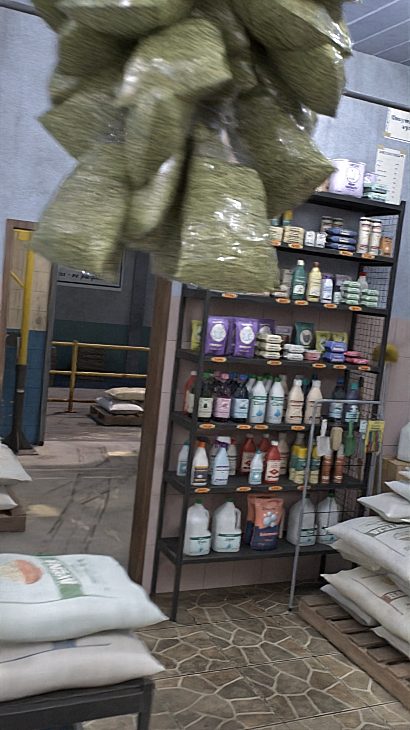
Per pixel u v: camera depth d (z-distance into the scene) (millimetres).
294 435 4462
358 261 4446
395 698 3360
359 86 4299
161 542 4080
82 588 1598
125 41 994
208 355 3782
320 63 918
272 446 4046
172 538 4157
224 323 3806
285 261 4261
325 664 3602
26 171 3571
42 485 6098
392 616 3457
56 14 1040
